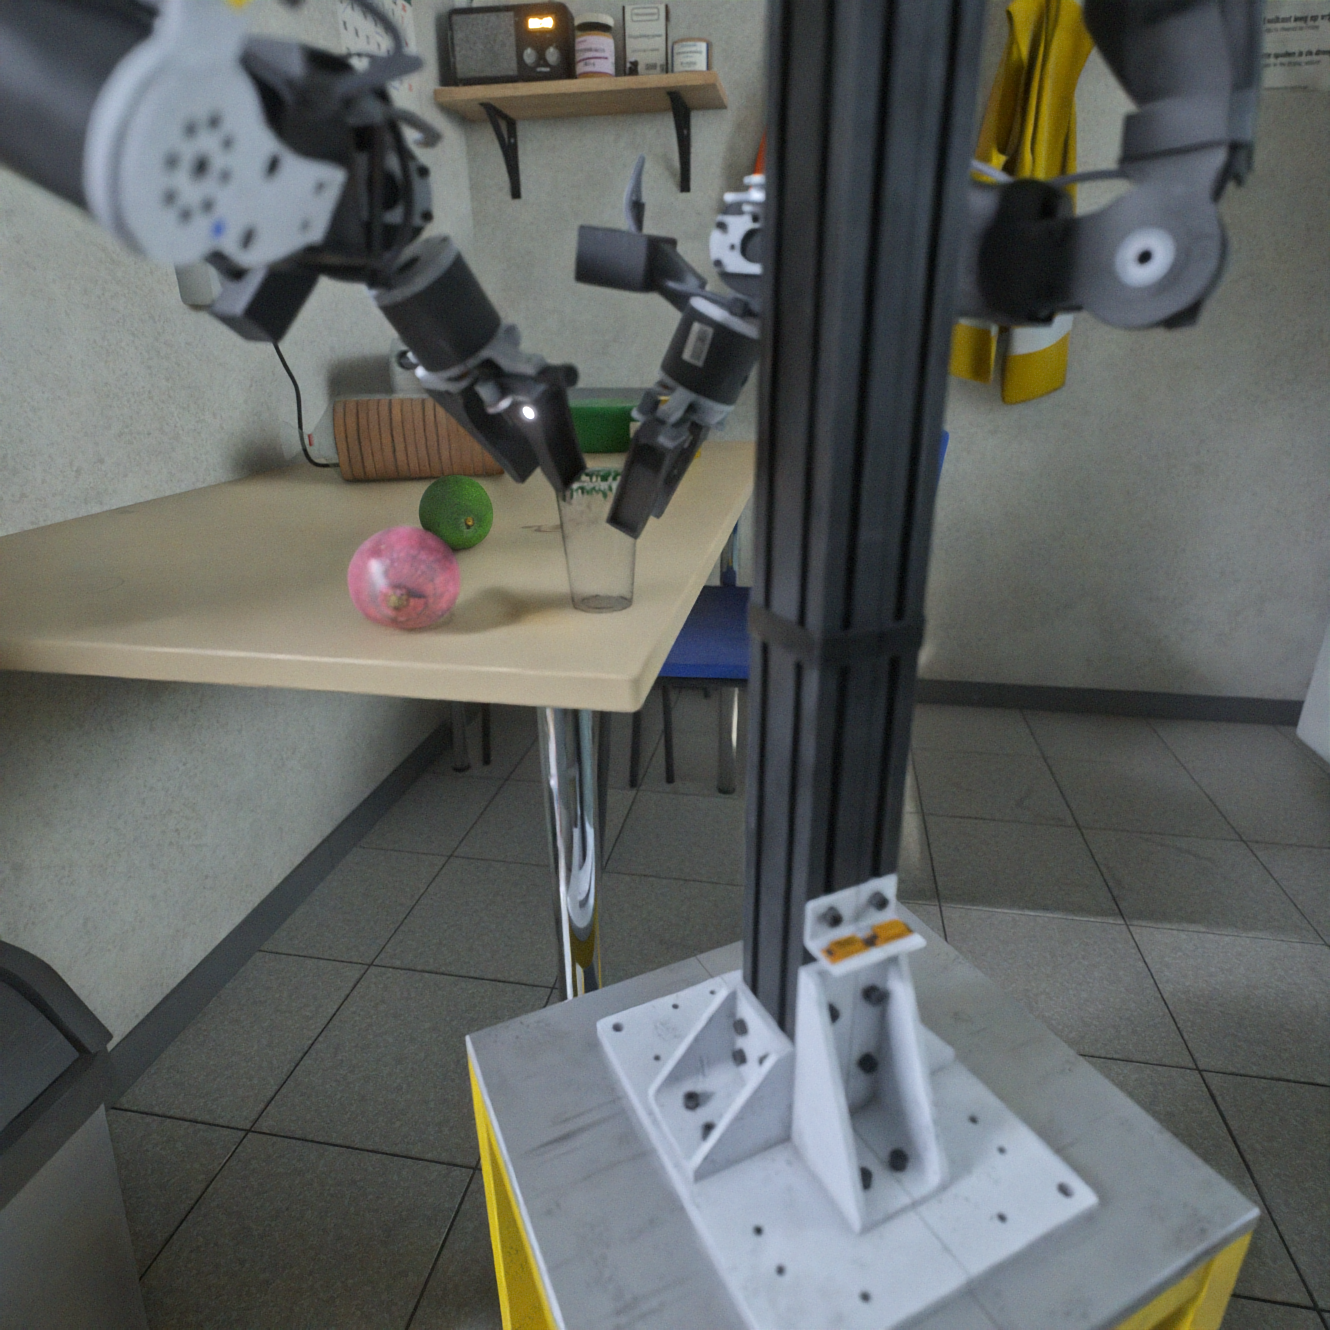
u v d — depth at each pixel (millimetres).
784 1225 442
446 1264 892
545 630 583
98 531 899
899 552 392
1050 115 1671
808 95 322
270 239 297
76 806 1006
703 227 1913
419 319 459
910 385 353
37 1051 649
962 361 1867
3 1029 638
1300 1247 900
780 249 363
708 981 609
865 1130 487
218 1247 911
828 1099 440
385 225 428
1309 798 1761
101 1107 693
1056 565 2043
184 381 1136
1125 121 370
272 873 1384
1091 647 2100
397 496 1080
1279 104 1652
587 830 619
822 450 351
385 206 425
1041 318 468
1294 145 1671
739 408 2042
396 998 1252
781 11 328
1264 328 1791
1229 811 1716
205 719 1211
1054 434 1939
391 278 460
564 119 1884
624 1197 467
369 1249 908
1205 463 1905
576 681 511
